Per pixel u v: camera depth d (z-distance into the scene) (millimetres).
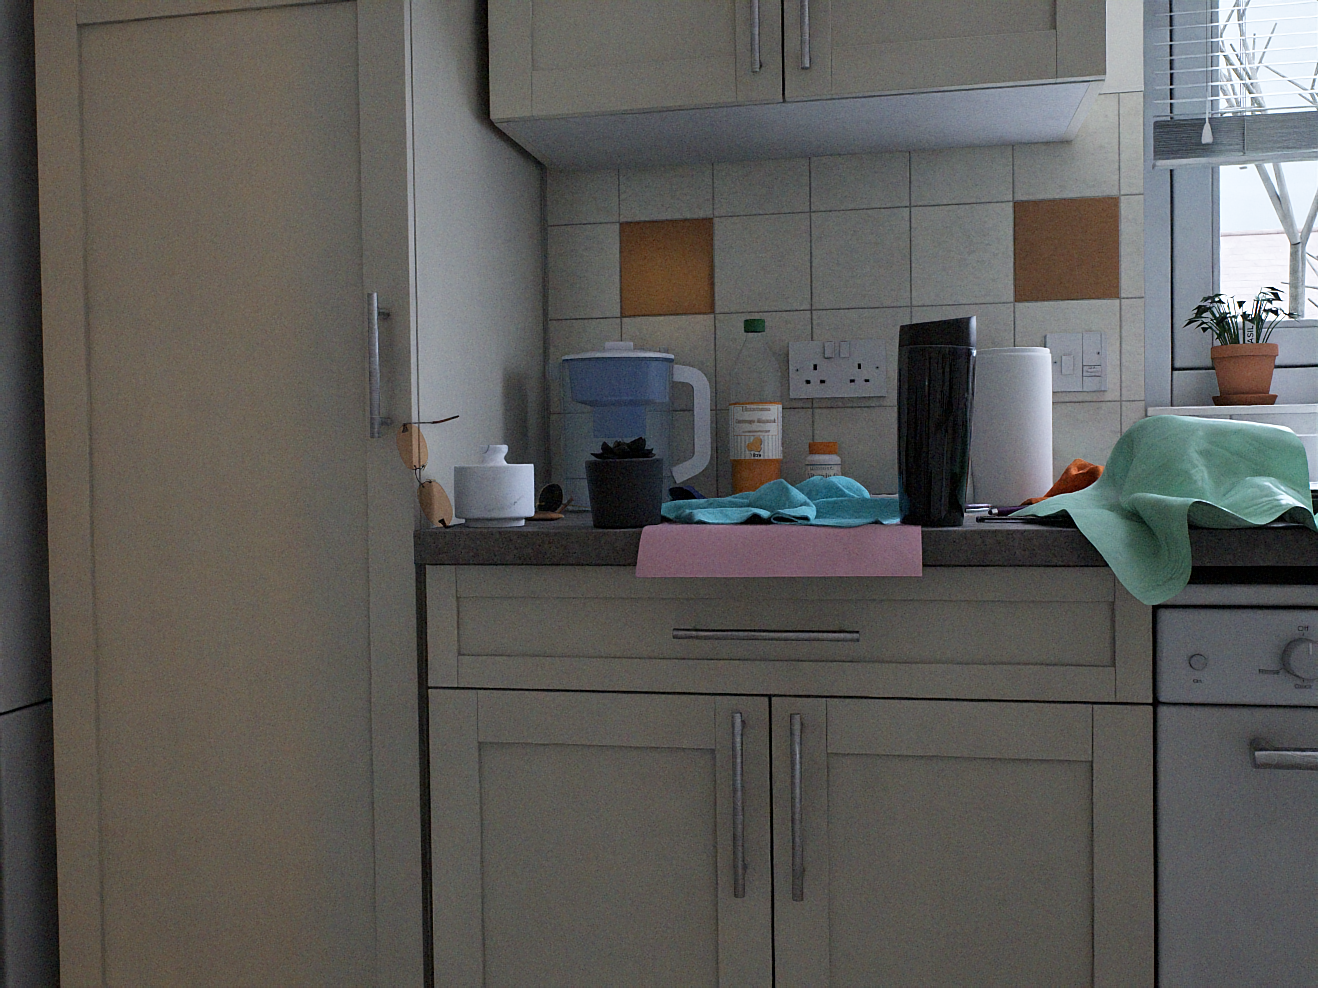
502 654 1417
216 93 1500
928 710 1318
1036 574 1293
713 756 1373
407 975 1474
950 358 1291
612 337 1970
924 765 1328
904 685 1322
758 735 1354
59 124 1534
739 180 1924
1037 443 1717
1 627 1536
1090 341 1803
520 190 1875
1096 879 1289
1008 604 1307
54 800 1628
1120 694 1280
